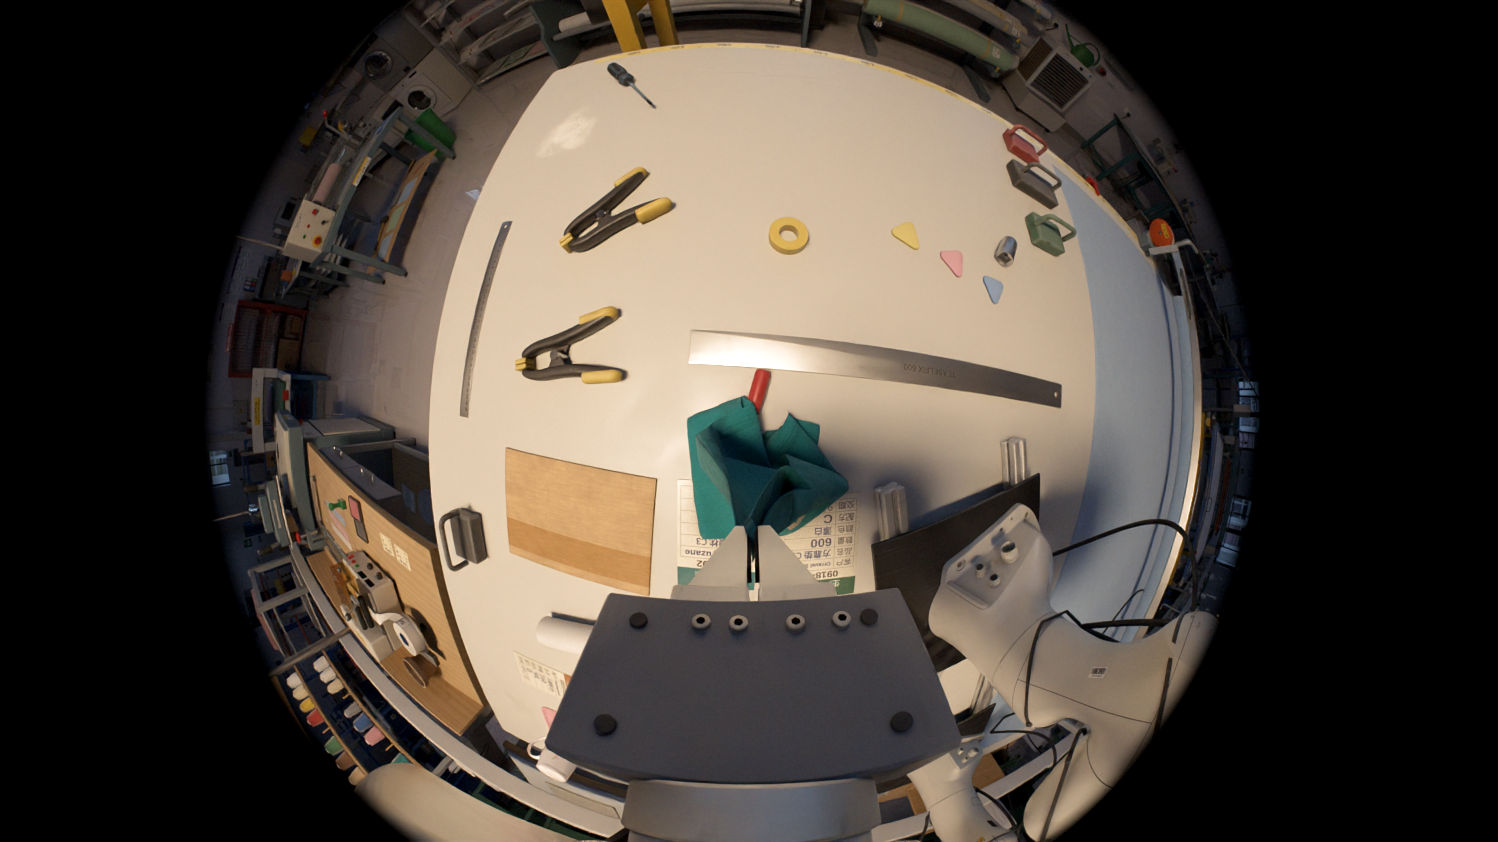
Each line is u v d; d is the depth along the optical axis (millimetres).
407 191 1050
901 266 338
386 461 1241
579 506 367
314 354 1478
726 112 339
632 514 364
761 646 78
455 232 1258
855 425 349
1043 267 318
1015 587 222
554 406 368
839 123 330
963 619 253
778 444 333
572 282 361
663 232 352
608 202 336
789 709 57
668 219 351
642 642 79
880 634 75
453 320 375
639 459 364
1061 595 333
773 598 108
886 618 81
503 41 870
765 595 110
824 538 355
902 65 1043
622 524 365
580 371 340
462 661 473
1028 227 311
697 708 58
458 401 379
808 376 350
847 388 348
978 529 308
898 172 330
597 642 77
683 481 361
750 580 138
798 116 333
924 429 344
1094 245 297
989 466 340
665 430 361
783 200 342
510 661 399
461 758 313
